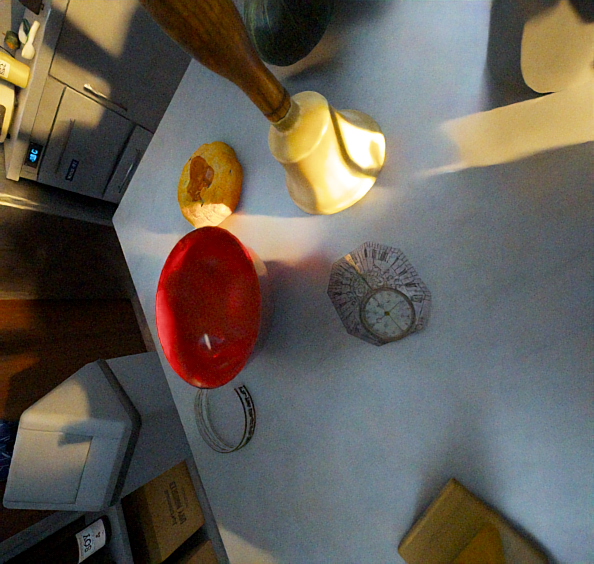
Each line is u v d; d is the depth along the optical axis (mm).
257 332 149
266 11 169
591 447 110
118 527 980
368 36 184
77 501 771
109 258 1629
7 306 1537
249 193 243
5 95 1059
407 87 166
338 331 181
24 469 714
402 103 167
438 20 158
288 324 206
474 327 136
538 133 127
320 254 194
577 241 117
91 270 1626
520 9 96
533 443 120
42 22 920
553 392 118
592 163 116
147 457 870
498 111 137
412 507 147
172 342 212
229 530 226
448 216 147
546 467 117
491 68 134
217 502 237
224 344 218
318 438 183
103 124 1211
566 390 115
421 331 151
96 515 1096
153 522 1089
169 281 220
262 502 208
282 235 216
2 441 1135
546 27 96
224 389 243
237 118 261
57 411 722
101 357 1691
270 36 177
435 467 142
